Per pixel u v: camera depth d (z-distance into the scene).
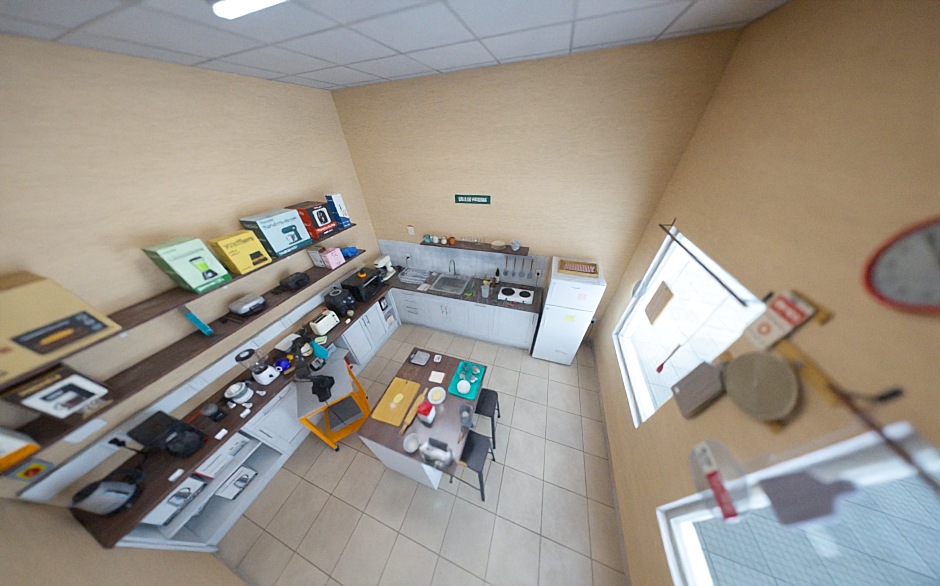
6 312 1.036
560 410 2.673
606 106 1.922
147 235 1.559
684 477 1.304
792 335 0.909
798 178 0.994
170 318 1.728
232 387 1.893
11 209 1.149
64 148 1.246
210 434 1.765
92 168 1.331
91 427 1.480
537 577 1.679
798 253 0.941
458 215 2.992
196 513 1.906
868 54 0.835
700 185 1.635
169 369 1.551
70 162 1.268
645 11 1.216
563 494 2.055
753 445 0.977
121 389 1.435
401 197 3.115
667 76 1.717
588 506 1.982
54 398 1.181
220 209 1.886
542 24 1.294
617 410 2.256
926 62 0.695
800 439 0.826
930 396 0.585
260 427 2.009
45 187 1.217
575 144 2.144
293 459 2.386
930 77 0.682
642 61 1.713
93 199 1.351
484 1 1.041
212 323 1.939
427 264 3.697
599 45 1.674
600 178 2.238
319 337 2.572
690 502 1.279
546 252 2.895
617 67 1.772
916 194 0.667
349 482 2.202
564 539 1.828
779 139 1.113
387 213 3.357
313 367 2.605
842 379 0.748
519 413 2.667
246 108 1.929
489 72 2.039
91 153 1.320
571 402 2.746
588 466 2.217
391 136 2.665
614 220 2.419
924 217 0.646
